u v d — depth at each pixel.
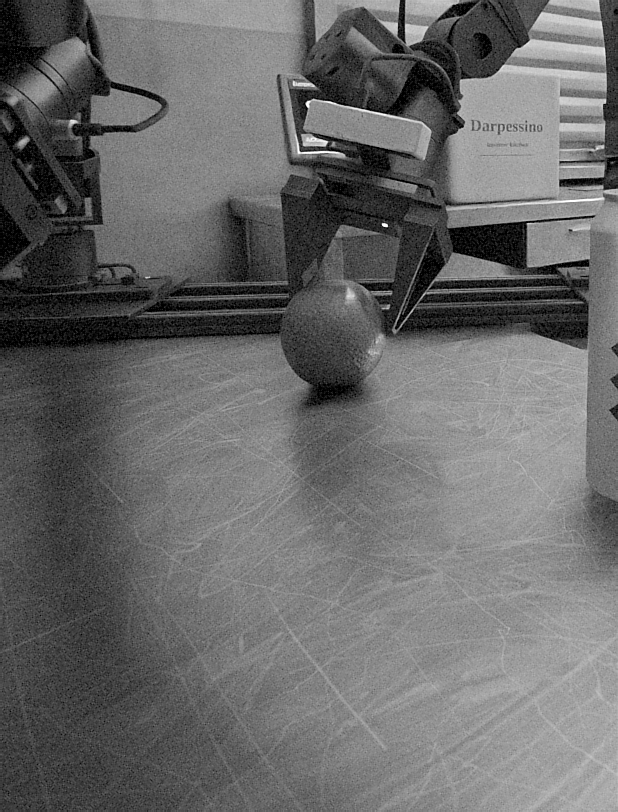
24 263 0.735
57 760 0.243
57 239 0.733
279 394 0.576
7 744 0.249
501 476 0.447
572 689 0.278
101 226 1.448
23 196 0.374
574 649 0.299
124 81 1.443
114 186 1.455
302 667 0.287
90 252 0.762
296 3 1.644
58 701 0.268
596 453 0.414
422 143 0.564
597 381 0.408
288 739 0.253
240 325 0.735
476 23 0.664
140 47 1.454
